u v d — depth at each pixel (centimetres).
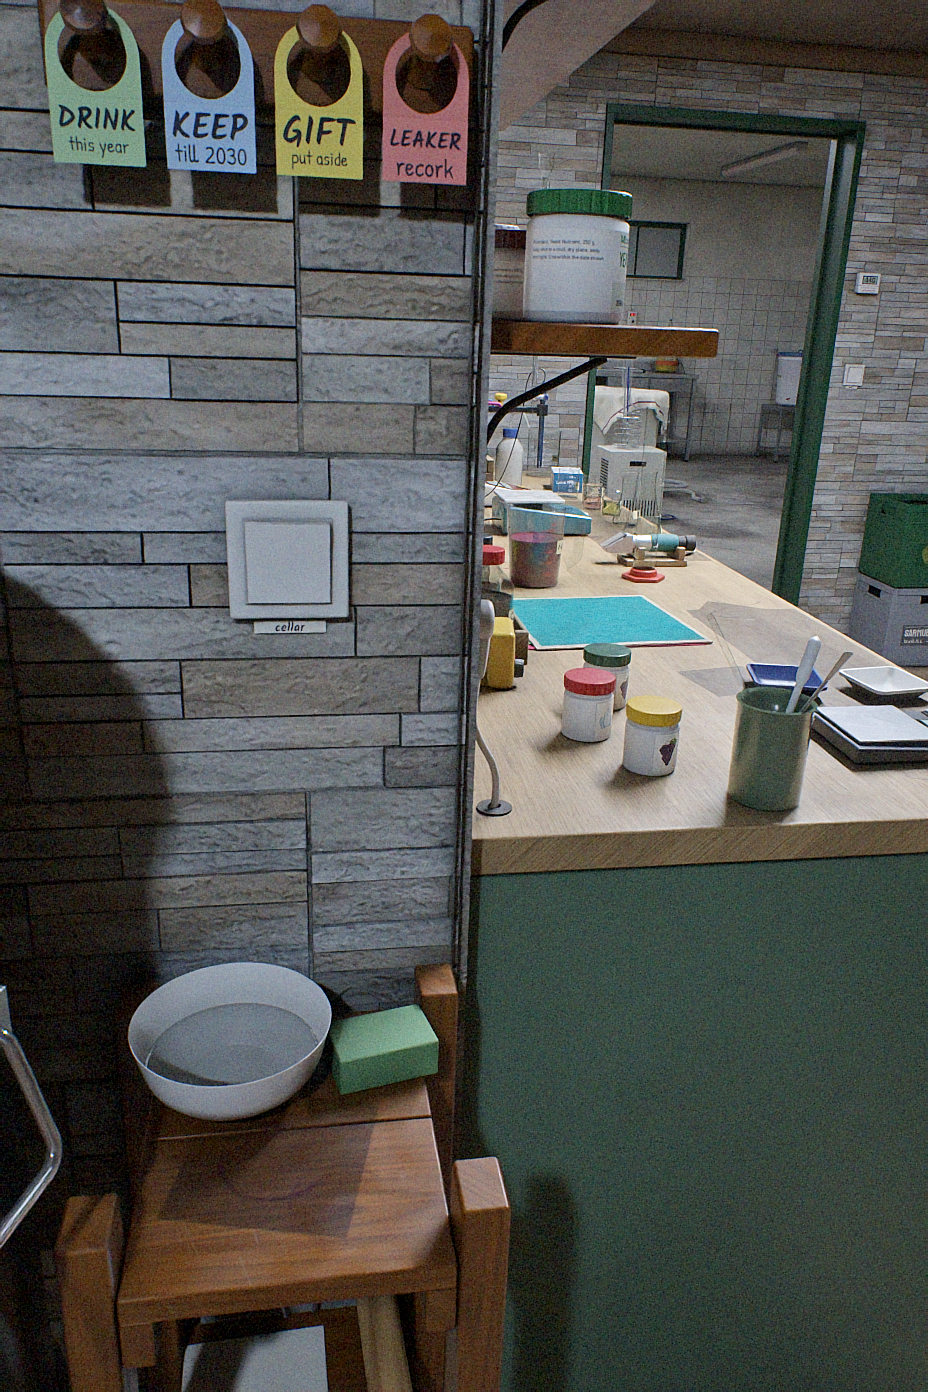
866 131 398.6
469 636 77.8
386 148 62.2
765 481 968.0
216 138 60.6
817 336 431.1
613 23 99.6
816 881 95.9
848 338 424.0
